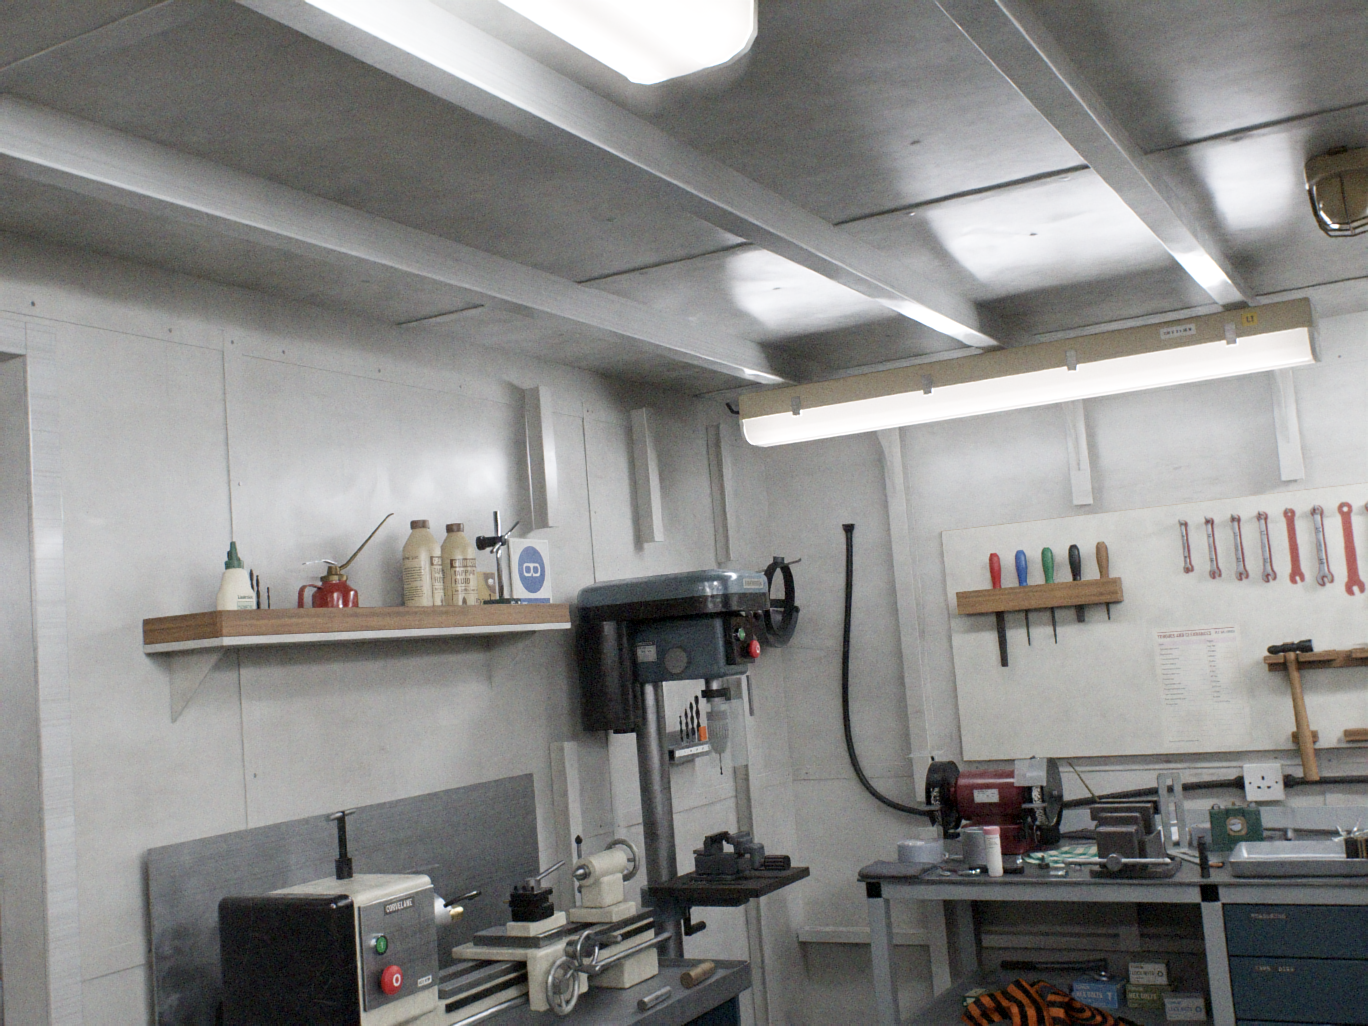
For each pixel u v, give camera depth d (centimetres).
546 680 311.6
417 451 282.2
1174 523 362.7
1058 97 165.1
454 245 229.3
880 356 353.3
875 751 400.7
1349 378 346.8
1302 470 344.1
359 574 263.5
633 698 309.7
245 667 236.3
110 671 213.6
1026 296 300.9
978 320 304.4
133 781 214.9
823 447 412.3
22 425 205.8
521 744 300.9
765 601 313.2
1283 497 350.6
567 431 330.4
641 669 318.4
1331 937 282.1
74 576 210.1
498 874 283.9
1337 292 322.0
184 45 151.7
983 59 172.8
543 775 306.5
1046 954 375.5
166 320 230.3
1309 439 350.5
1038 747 376.7
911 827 394.7
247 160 186.4
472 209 213.9
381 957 203.4
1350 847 296.1
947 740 390.9
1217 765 357.0
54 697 203.4
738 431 408.6
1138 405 370.4
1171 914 361.0
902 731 397.2
